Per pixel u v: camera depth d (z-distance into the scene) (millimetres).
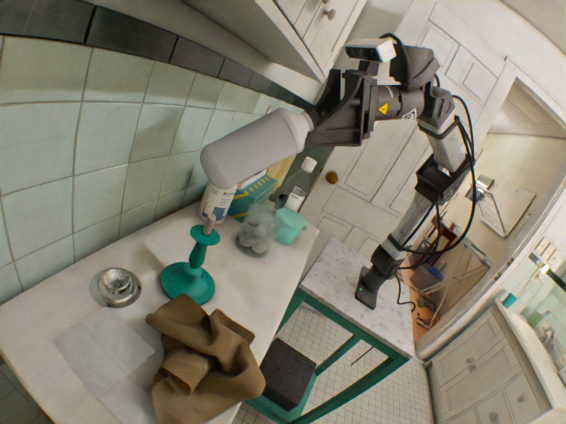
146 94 335
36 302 243
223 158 305
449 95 342
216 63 437
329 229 1411
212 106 524
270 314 450
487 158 2971
